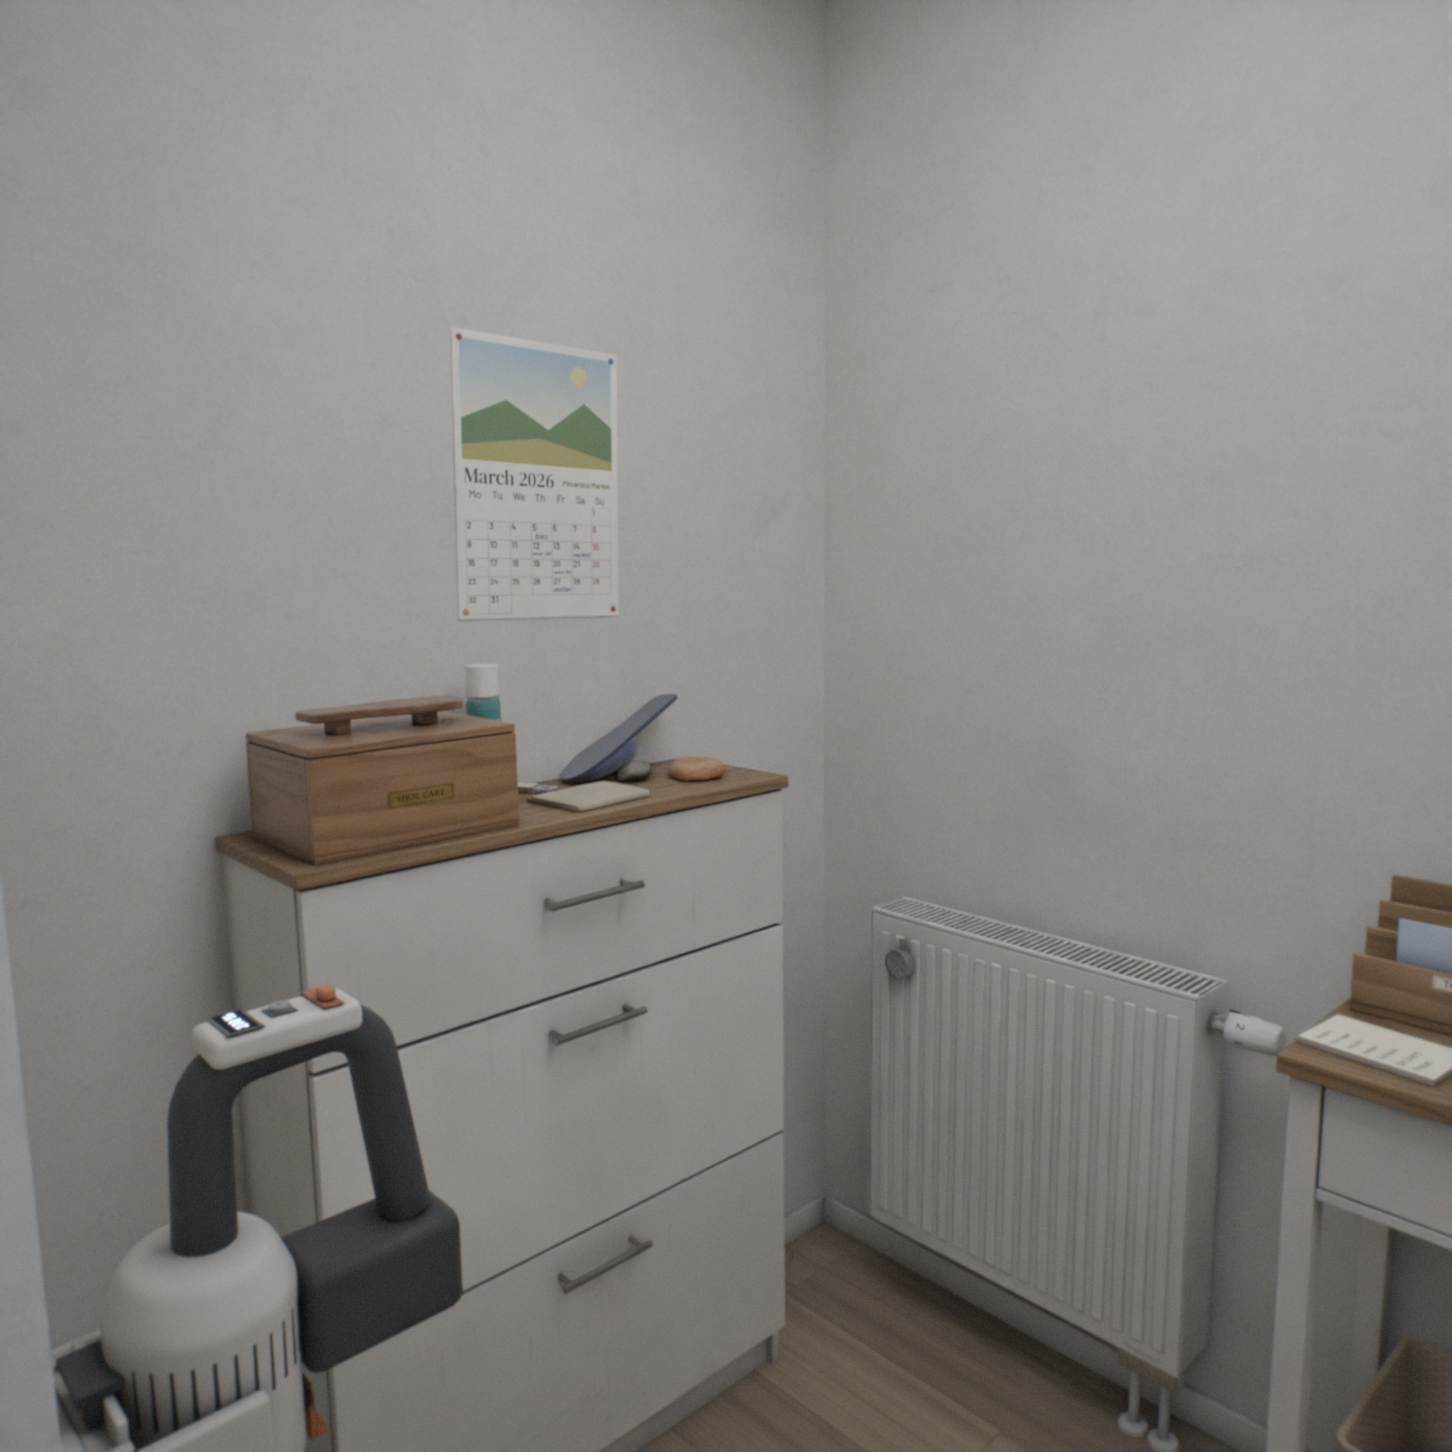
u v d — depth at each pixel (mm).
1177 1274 1694
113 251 1324
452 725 1471
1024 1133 1863
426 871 1402
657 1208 1730
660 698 1924
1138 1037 1699
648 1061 1688
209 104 1380
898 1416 1859
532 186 1697
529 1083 1542
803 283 2109
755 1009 1839
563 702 1826
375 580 1586
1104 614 1804
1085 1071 1767
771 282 2053
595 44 1749
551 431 1759
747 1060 1837
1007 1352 2005
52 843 1340
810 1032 2331
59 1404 620
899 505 2075
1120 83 1695
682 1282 1783
